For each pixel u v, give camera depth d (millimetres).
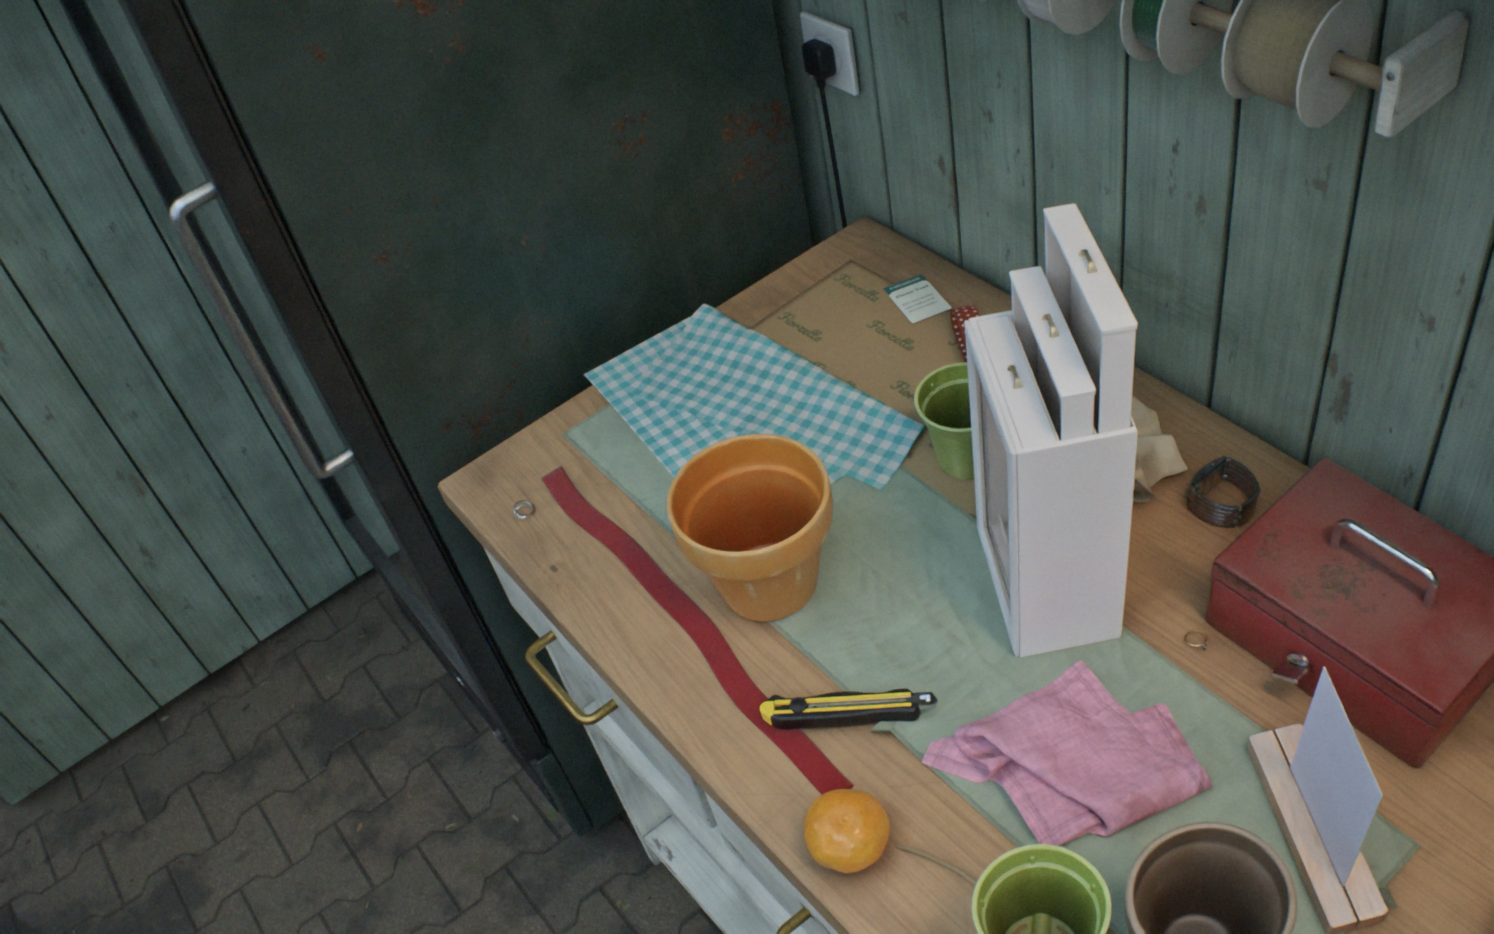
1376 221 947
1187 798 937
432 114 1213
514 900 1970
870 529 1203
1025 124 1237
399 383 1348
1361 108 902
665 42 1339
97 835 2187
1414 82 771
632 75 1335
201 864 2109
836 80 1442
